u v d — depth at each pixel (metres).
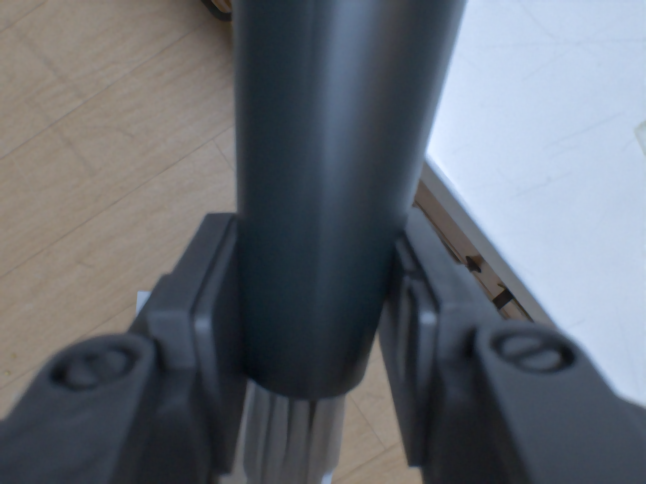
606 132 0.150
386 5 0.062
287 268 0.075
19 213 0.960
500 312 0.708
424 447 0.070
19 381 1.005
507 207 0.152
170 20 0.921
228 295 0.073
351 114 0.066
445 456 0.061
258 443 0.092
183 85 0.938
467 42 0.145
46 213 0.961
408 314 0.067
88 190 0.958
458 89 0.146
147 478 0.055
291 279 0.076
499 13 0.144
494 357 0.053
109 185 0.958
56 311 0.988
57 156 0.947
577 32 0.145
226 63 0.935
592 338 0.159
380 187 0.072
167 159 0.955
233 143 0.955
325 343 0.080
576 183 0.151
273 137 0.070
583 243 0.154
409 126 0.071
